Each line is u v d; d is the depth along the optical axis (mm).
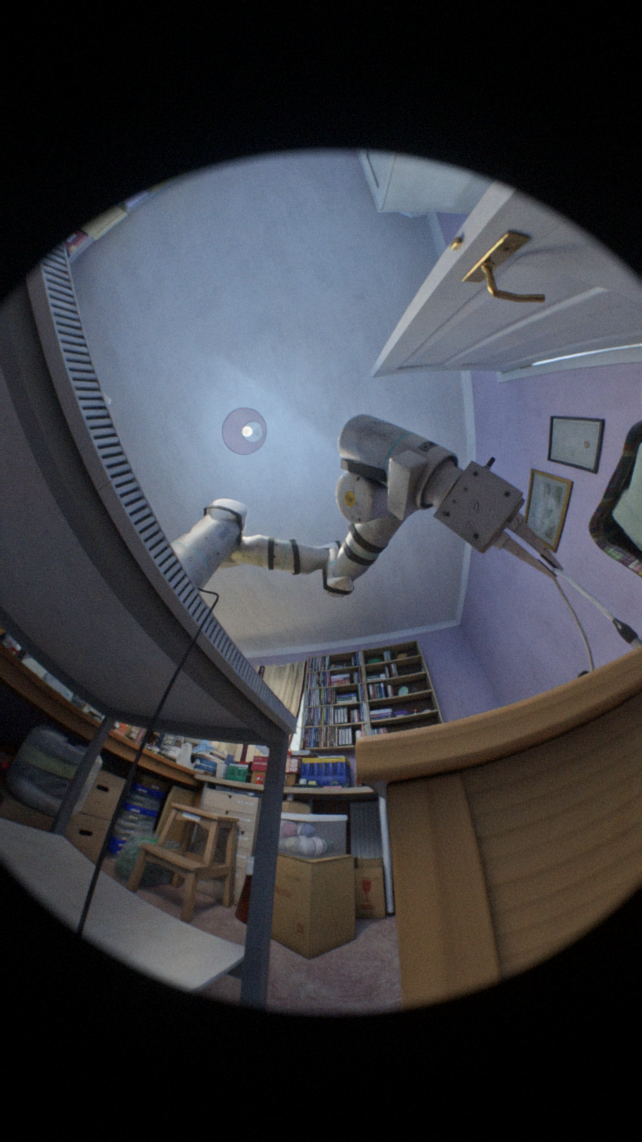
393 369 818
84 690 596
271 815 384
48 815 279
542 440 792
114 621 329
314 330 1051
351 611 2527
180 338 985
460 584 2302
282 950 244
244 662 406
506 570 1442
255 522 1922
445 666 2188
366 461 327
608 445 456
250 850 751
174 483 1673
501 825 53
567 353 413
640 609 450
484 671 1973
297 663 2533
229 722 575
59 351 82
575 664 814
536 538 211
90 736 672
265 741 553
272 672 2505
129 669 436
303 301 917
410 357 683
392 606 2483
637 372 226
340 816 777
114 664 432
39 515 197
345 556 640
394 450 284
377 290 857
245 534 1988
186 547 414
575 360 413
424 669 2151
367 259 710
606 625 622
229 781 1155
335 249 667
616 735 55
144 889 377
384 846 764
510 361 662
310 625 2664
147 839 644
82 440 143
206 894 523
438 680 2086
